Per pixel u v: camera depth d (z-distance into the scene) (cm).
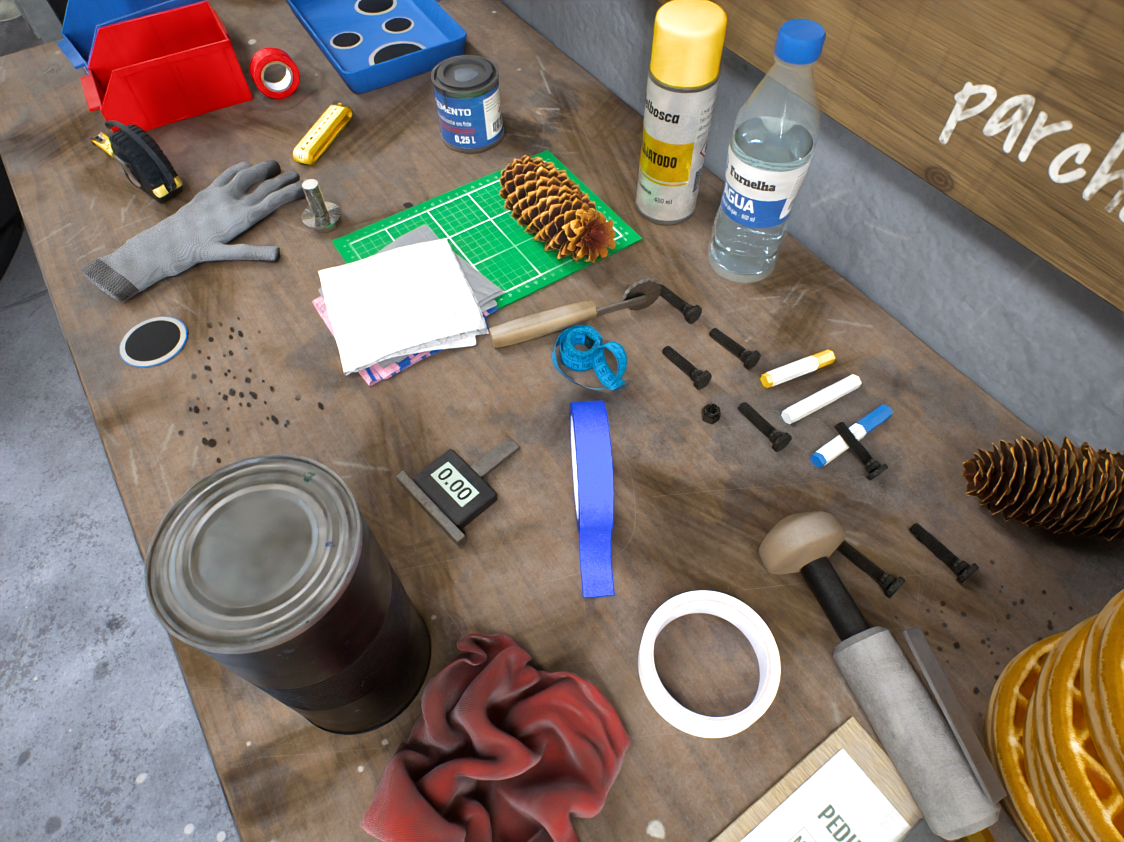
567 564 53.6
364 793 45.2
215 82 84.8
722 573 53.0
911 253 63.0
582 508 48.5
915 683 43.9
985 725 46.5
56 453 161.6
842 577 52.6
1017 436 59.2
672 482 57.3
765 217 62.7
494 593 52.4
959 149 52.3
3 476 158.5
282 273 71.4
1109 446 55.8
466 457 59.0
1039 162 48.0
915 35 51.1
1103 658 35.5
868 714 44.7
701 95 62.4
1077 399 56.2
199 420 61.6
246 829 44.3
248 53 94.4
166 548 33.4
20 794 122.9
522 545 54.5
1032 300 55.4
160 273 69.6
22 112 87.8
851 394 61.8
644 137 68.4
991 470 52.3
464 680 47.5
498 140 82.2
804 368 62.3
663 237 73.3
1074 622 50.5
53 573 145.5
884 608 51.3
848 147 63.3
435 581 53.0
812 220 71.3
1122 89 42.0
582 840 43.6
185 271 71.8
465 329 65.2
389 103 87.5
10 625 139.6
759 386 62.5
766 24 61.8
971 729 41.8
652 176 70.2
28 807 121.8
